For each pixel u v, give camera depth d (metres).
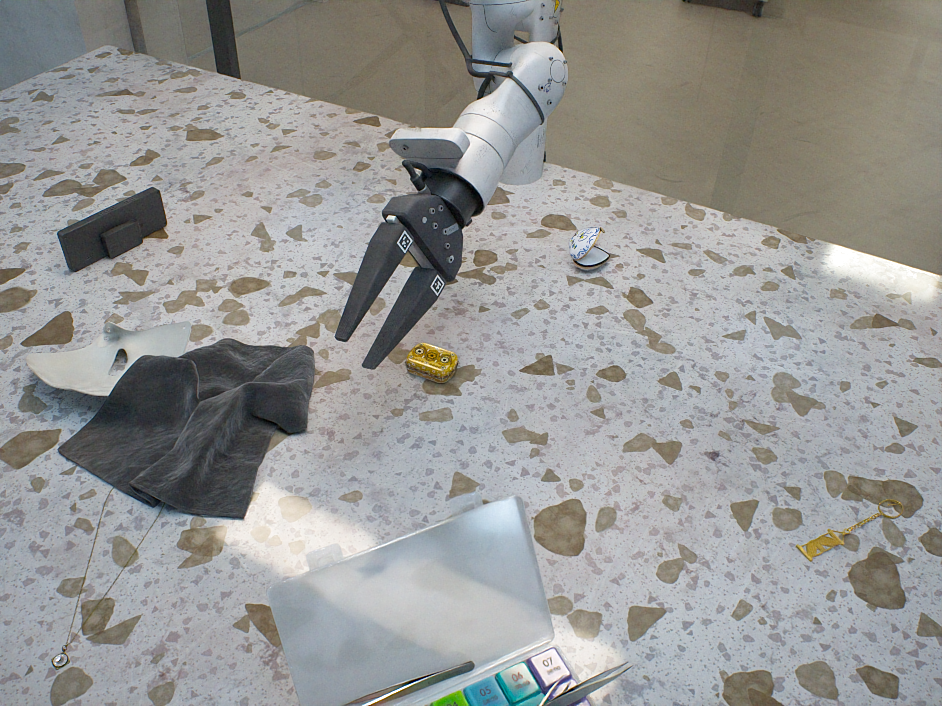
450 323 1.089
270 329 1.069
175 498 0.841
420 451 0.920
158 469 0.869
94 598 0.767
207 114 1.528
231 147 1.433
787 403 0.996
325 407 0.967
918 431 0.966
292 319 1.086
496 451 0.924
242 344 1.035
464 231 1.255
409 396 0.985
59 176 1.346
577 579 0.802
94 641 0.734
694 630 0.764
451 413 0.966
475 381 1.008
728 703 0.711
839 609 0.783
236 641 0.741
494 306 1.119
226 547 0.816
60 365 0.988
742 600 0.789
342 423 0.948
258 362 1.010
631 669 0.733
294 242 1.219
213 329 1.065
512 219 1.285
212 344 1.025
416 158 0.838
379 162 1.407
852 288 1.178
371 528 0.840
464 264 1.190
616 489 0.888
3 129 1.467
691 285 1.170
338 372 1.012
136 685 0.705
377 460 0.908
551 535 0.840
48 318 1.072
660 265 1.205
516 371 1.024
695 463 0.919
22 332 1.049
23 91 1.589
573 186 1.367
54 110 1.528
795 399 1.001
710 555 0.827
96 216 1.142
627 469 0.910
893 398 1.008
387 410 0.966
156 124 1.493
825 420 0.976
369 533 0.835
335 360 1.028
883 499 0.887
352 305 0.773
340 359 1.030
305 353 1.008
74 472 0.880
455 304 1.120
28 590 0.770
